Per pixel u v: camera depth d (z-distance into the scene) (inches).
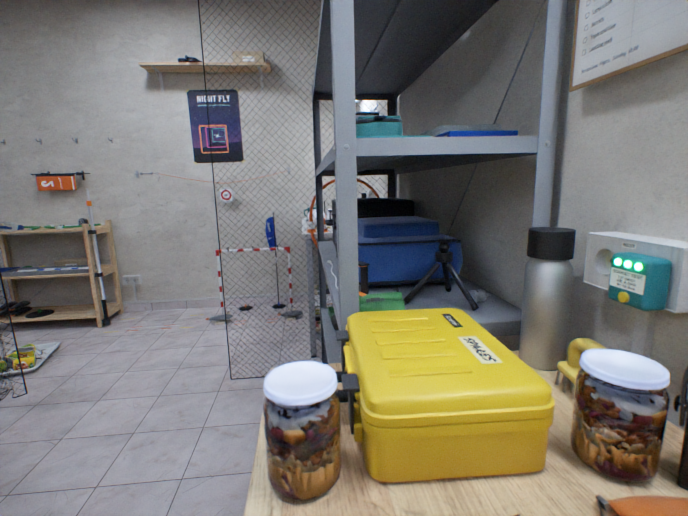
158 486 53.79
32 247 126.13
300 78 124.36
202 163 126.36
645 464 14.55
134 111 121.39
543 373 23.83
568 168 26.33
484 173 38.54
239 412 71.10
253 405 73.27
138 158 124.14
